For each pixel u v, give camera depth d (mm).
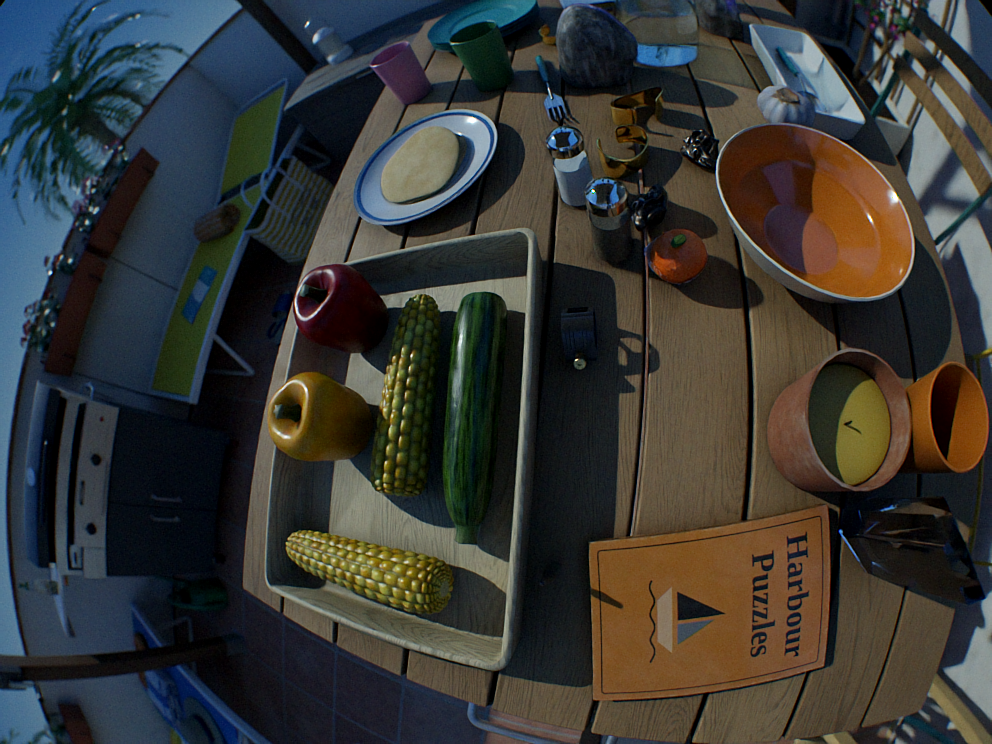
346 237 462
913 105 447
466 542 278
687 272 267
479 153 400
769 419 240
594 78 366
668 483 263
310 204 1534
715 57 339
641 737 209
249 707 1181
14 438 762
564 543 279
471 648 252
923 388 135
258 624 1261
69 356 969
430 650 247
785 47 294
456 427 281
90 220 933
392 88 478
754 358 260
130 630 1202
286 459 362
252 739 774
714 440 258
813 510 205
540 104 410
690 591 226
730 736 181
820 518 202
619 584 245
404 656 298
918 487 177
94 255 1118
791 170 252
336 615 283
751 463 246
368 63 1079
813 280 240
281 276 1718
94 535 788
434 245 341
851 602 178
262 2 953
